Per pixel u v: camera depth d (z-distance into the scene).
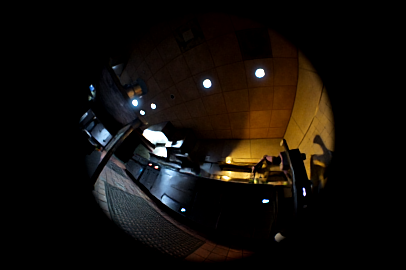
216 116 2.415
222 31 0.842
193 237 0.568
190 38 1.035
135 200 0.850
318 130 0.653
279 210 0.968
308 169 0.834
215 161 2.509
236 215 0.788
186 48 1.223
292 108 1.413
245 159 2.198
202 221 0.843
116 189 0.713
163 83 2.012
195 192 1.253
